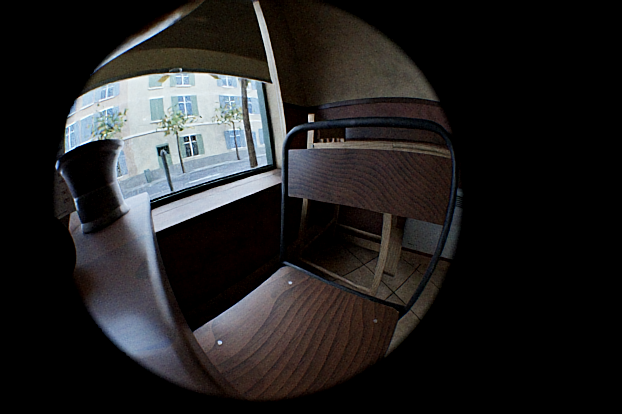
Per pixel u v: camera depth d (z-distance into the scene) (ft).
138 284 0.170
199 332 0.756
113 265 0.205
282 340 0.679
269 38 2.102
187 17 1.074
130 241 0.302
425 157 0.496
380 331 0.494
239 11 1.542
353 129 2.540
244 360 0.560
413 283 1.587
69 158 0.237
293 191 1.277
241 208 2.417
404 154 0.610
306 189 1.187
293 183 1.263
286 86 2.640
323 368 0.417
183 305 1.916
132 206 0.645
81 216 0.344
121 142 0.493
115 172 0.511
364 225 2.997
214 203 1.679
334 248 3.384
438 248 0.428
